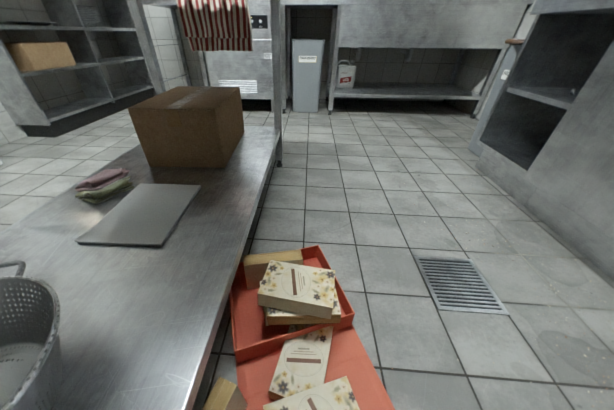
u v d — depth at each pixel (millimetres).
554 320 659
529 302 703
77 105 2029
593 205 760
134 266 520
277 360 573
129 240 573
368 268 802
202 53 2094
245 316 658
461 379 546
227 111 914
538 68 1101
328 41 2530
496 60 1961
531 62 1090
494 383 540
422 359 579
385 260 831
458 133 1899
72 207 694
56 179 1278
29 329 365
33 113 1662
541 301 706
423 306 691
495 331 634
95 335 401
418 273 787
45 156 1514
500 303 696
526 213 1053
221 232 610
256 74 2130
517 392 526
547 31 1022
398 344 606
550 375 553
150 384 346
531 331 634
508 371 559
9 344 366
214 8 1081
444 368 563
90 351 381
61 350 382
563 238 922
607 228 722
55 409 322
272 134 1202
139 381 349
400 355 586
